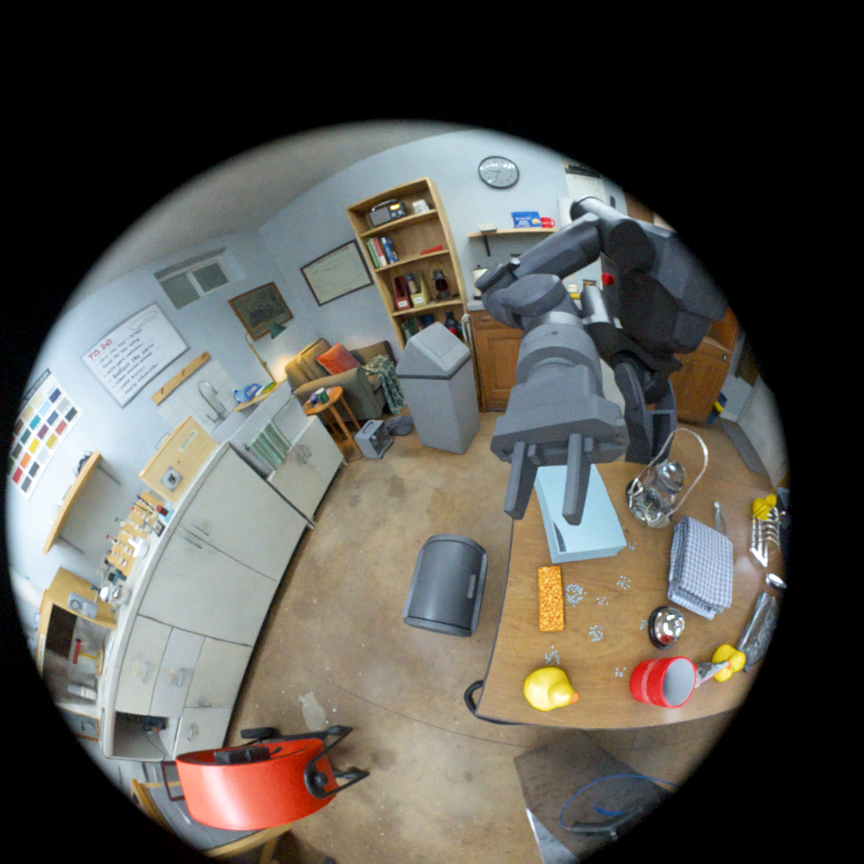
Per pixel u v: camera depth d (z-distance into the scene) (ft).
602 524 1.138
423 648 3.365
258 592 4.058
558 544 1.195
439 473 5.225
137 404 2.619
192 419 2.668
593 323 0.432
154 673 1.928
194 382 3.660
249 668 3.923
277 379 5.824
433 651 3.292
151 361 2.584
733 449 2.309
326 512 5.691
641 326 0.835
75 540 1.716
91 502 2.036
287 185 1.670
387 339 6.387
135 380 2.409
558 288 0.466
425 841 1.350
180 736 1.925
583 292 0.480
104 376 1.768
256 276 3.960
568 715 0.781
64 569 1.404
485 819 1.430
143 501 2.499
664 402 1.224
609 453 0.424
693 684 0.371
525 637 1.123
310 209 2.753
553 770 1.287
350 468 6.324
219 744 2.583
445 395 4.097
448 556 2.429
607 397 3.857
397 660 3.368
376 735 2.708
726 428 2.599
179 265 2.113
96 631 1.638
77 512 1.762
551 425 0.458
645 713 0.563
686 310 0.419
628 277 0.644
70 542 1.609
